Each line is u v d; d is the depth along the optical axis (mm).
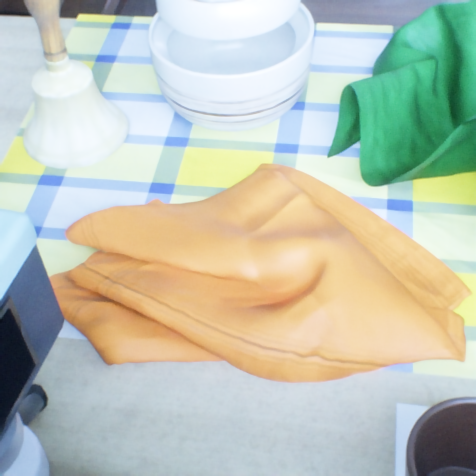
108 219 497
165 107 608
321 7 2324
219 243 471
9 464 282
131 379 442
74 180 556
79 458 410
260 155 563
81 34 686
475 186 530
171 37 584
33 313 281
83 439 418
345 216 514
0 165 572
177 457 408
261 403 427
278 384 434
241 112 530
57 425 424
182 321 435
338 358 420
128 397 434
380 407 421
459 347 439
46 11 502
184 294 455
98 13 862
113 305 457
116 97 620
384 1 2326
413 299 443
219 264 465
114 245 488
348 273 437
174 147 575
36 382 444
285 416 420
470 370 432
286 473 398
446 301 462
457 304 461
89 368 449
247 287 474
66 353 457
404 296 442
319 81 620
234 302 456
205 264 468
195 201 530
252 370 428
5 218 263
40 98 545
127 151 575
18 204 543
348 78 620
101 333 438
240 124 541
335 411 421
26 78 648
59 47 528
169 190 544
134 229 492
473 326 452
